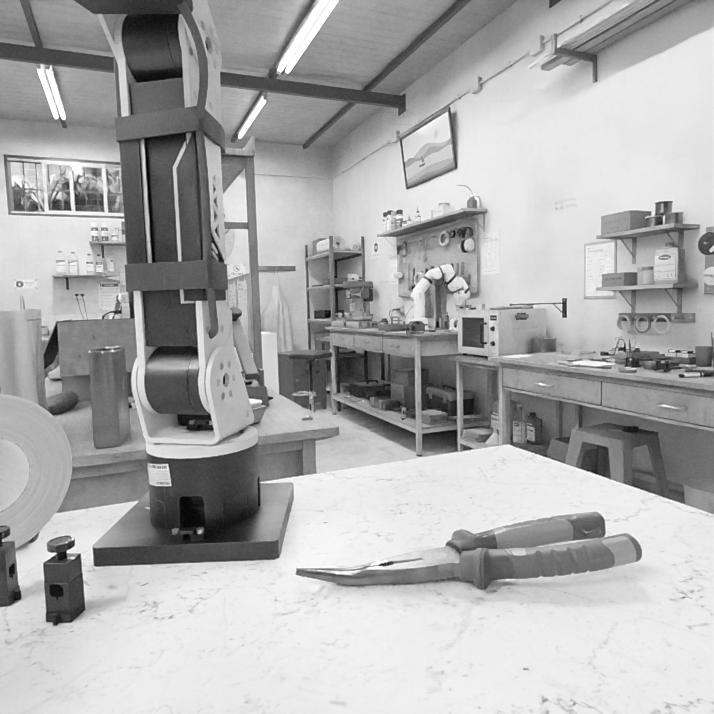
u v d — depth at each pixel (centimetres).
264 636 32.8
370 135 580.7
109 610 36.1
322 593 37.5
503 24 375.8
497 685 28.0
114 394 102.7
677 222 257.1
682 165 263.1
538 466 64.8
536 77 349.7
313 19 357.9
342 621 34.1
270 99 521.9
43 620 35.1
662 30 268.5
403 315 535.6
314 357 430.0
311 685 28.4
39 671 30.1
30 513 46.1
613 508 51.2
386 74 462.4
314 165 680.4
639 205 286.0
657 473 252.7
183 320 43.5
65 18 368.6
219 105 46.0
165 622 34.5
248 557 42.5
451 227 443.7
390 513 51.5
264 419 125.4
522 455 69.6
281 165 664.7
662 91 270.4
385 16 377.2
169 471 44.5
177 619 34.8
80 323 156.0
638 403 220.8
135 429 118.6
